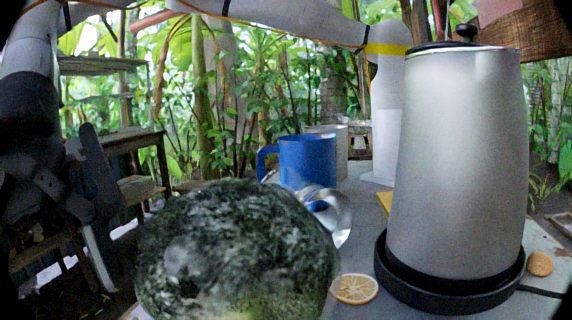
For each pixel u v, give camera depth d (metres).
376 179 0.552
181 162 3.737
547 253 0.198
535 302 0.142
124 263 1.600
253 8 0.438
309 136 0.511
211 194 0.144
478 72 0.156
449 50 0.168
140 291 0.127
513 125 0.151
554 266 0.172
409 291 0.196
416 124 0.205
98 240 0.119
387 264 0.244
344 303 0.218
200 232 0.125
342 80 2.837
